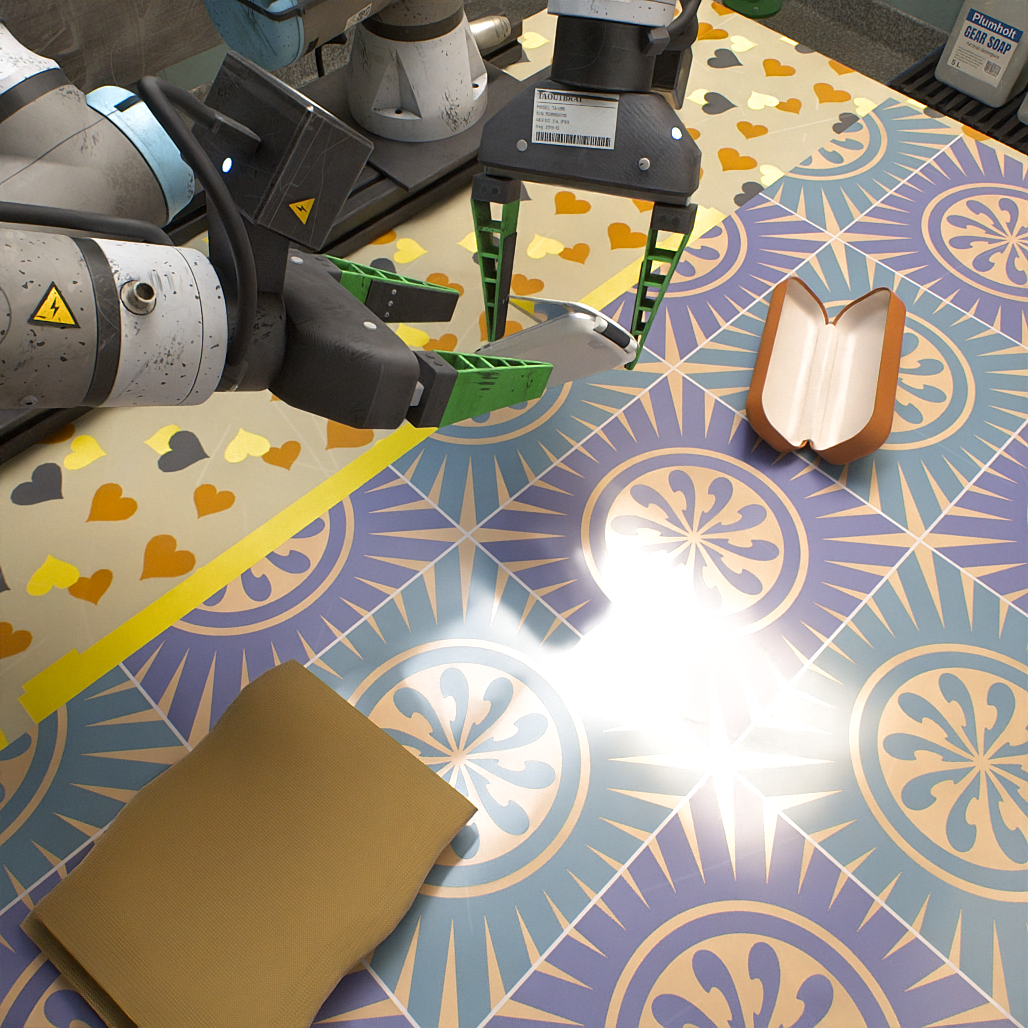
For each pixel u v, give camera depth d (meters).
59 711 0.568
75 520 0.648
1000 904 0.515
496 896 0.513
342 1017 0.480
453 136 0.821
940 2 2.343
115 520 0.648
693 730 0.568
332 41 0.884
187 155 0.307
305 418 0.701
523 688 0.581
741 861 0.525
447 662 0.590
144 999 0.451
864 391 0.697
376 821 0.498
